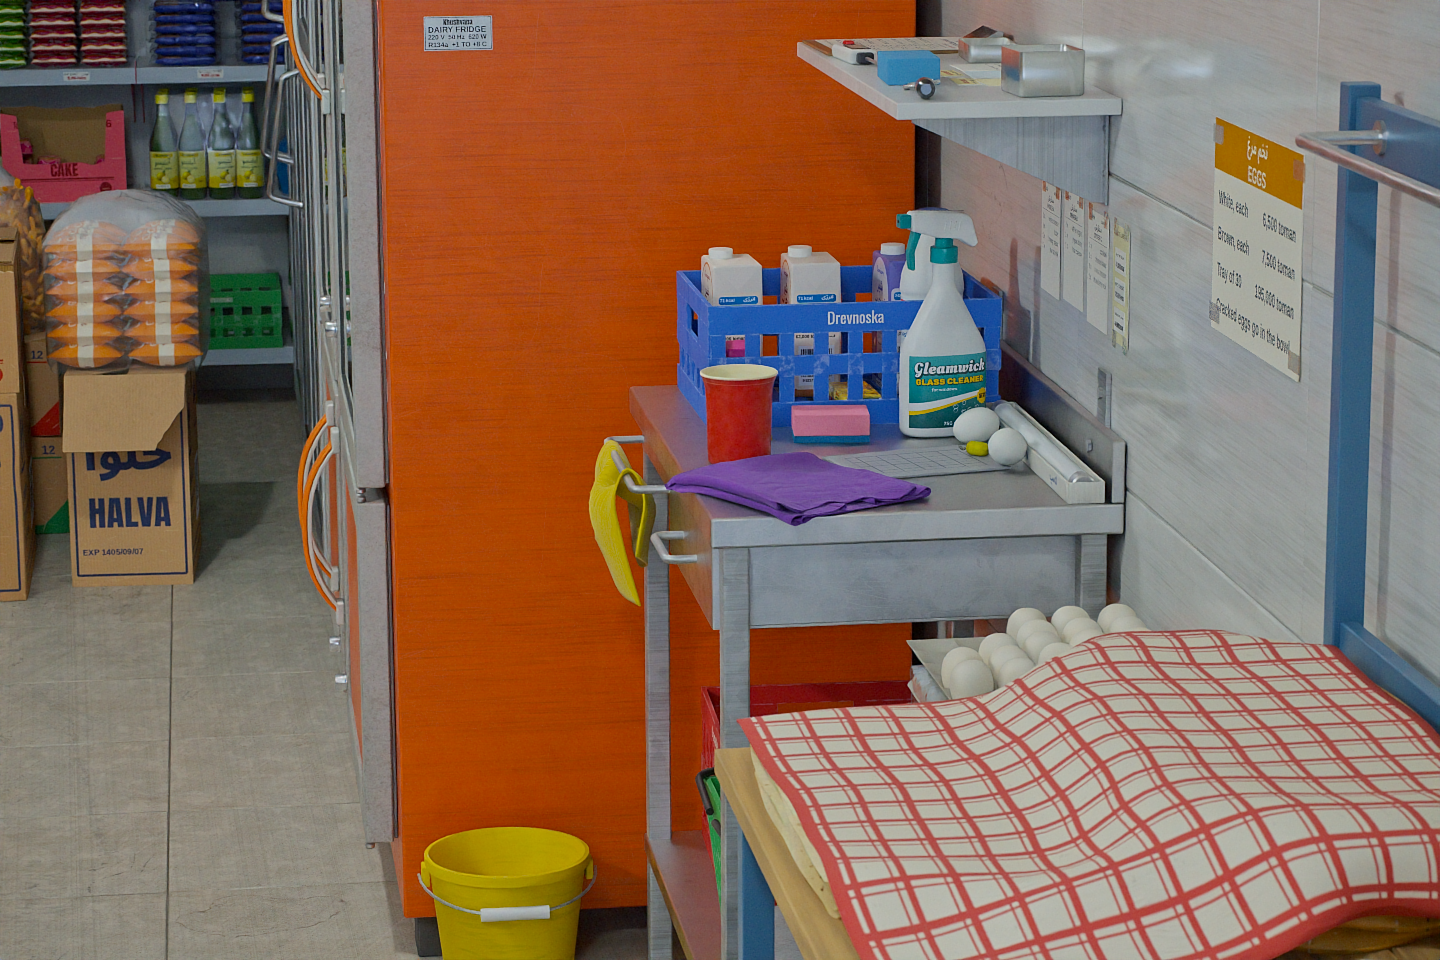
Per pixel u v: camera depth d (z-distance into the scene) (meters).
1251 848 2.648
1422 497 3.099
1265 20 3.508
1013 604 4.165
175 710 6.458
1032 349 4.553
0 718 6.416
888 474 4.242
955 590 4.152
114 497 7.295
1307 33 3.377
